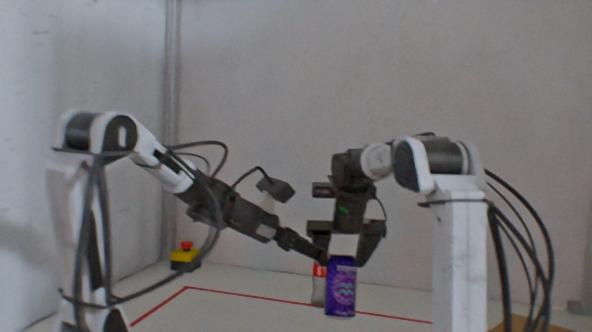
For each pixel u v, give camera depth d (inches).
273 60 57.29
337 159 33.50
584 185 50.17
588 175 49.98
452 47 52.32
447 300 21.79
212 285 53.42
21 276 40.44
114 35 49.79
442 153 23.68
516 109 51.19
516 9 50.41
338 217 35.50
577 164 50.22
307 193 57.66
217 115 59.72
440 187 22.45
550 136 50.55
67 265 25.52
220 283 54.16
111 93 49.95
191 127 60.71
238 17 57.88
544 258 51.58
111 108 50.11
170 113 59.96
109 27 48.94
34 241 41.86
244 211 34.12
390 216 55.52
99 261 25.87
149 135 27.83
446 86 52.80
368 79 54.84
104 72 48.66
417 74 53.44
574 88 49.62
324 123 56.45
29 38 39.66
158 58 57.77
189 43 59.87
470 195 22.17
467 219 21.98
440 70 52.75
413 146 23.35
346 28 54.87
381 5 53.81
